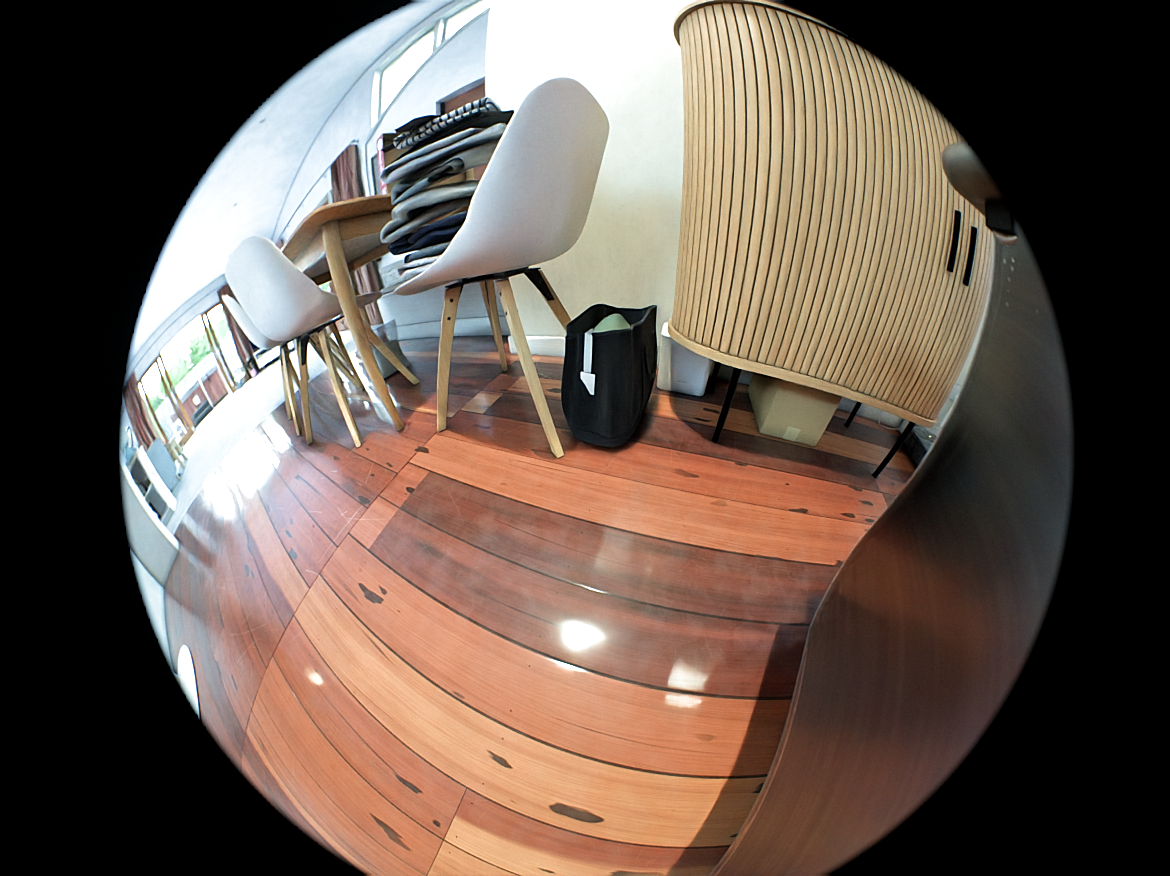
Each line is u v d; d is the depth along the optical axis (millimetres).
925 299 229
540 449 696
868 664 98
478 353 1244
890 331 320
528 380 605
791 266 348
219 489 493
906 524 122
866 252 255
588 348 523
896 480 548
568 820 138
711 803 142
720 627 361
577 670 325
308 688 188
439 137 255
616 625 379
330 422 859
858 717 71
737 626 357
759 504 543
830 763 59
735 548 469
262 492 532
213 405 1989
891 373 367
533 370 592
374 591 384
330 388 1160
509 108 443
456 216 365
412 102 685
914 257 196
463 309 1388
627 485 602
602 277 873
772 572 421
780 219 299
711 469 630
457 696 274
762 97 142
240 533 380
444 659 317
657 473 627
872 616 122
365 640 307
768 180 263
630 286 868
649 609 397
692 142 305
